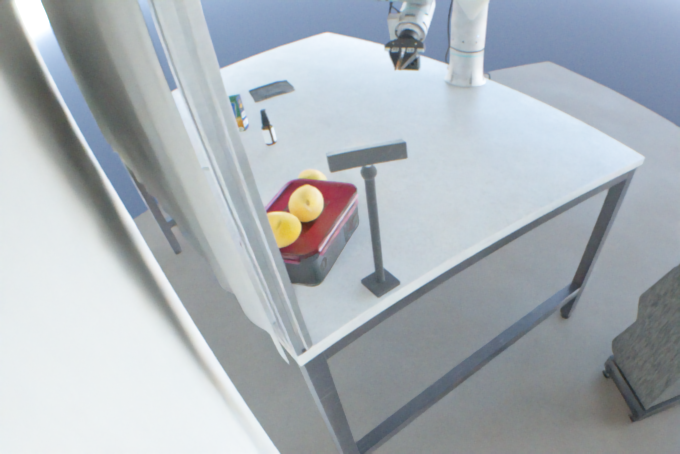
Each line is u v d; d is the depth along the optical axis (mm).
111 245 472
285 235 703
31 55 561
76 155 646
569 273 1972
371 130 1092
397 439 1647
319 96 1219
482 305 1889
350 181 981
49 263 167
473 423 1667
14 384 87
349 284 836
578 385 1727
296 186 833
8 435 74
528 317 1582
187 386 419
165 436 217
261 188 988
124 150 929
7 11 323
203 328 1885
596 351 1792
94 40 376
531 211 925
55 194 258
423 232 893
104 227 502
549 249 2038
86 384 143
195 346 954
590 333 1829
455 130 1085
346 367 1774
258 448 803
